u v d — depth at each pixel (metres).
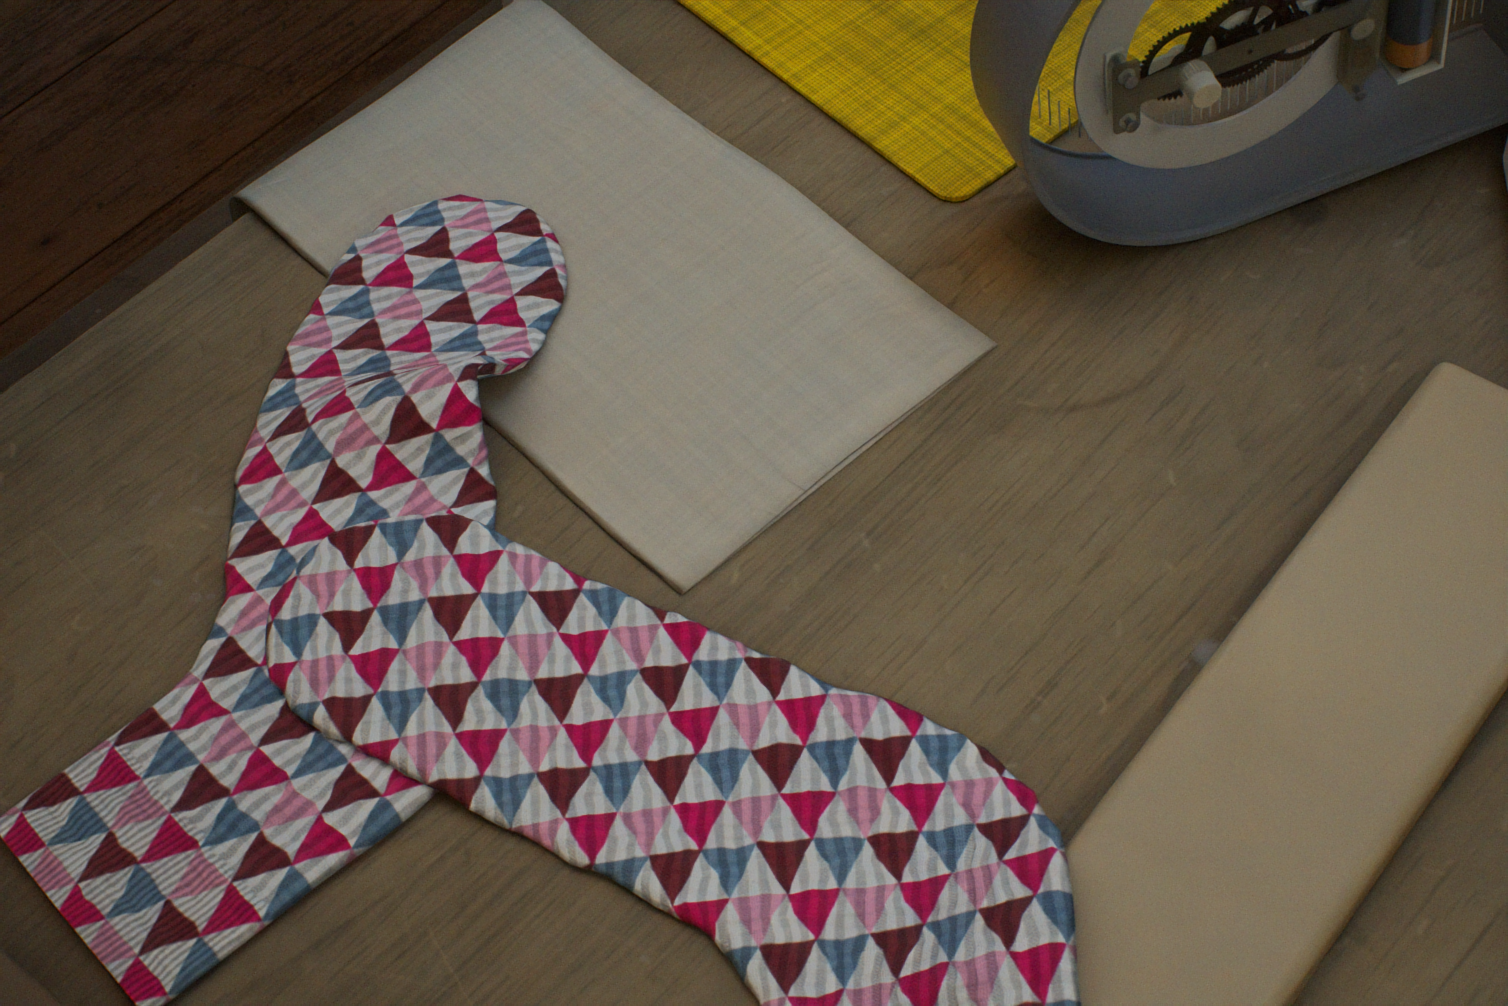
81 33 1.810
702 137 0.799
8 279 1.648
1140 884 0.597
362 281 0.762
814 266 0.758
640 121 0.807
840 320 0.744
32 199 1.697
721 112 0.810
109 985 0.616
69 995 0.615
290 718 0.659
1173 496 0.694
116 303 1.296
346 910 0.625
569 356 0.742
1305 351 0.725
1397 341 0.726
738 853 0.623
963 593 0.677
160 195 1.691
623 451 0.716
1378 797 0.608
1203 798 0.612
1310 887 0.594
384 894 0.628
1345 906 0.592
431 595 0.676
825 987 0.596
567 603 0.676
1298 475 0.696
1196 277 0.748
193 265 0.780
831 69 0.816
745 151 0.797
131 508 0.717
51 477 0.726
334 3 1.813
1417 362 0.720
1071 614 0.670
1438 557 0.654
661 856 0.623
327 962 0.616
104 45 1.800
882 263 0.758
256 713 0.660
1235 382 0.720
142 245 1.661
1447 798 0.625
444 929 0.620
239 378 0.747
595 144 0.801
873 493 0.702
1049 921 0.585
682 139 0.800
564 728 0.651
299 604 0.678
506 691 0.656
